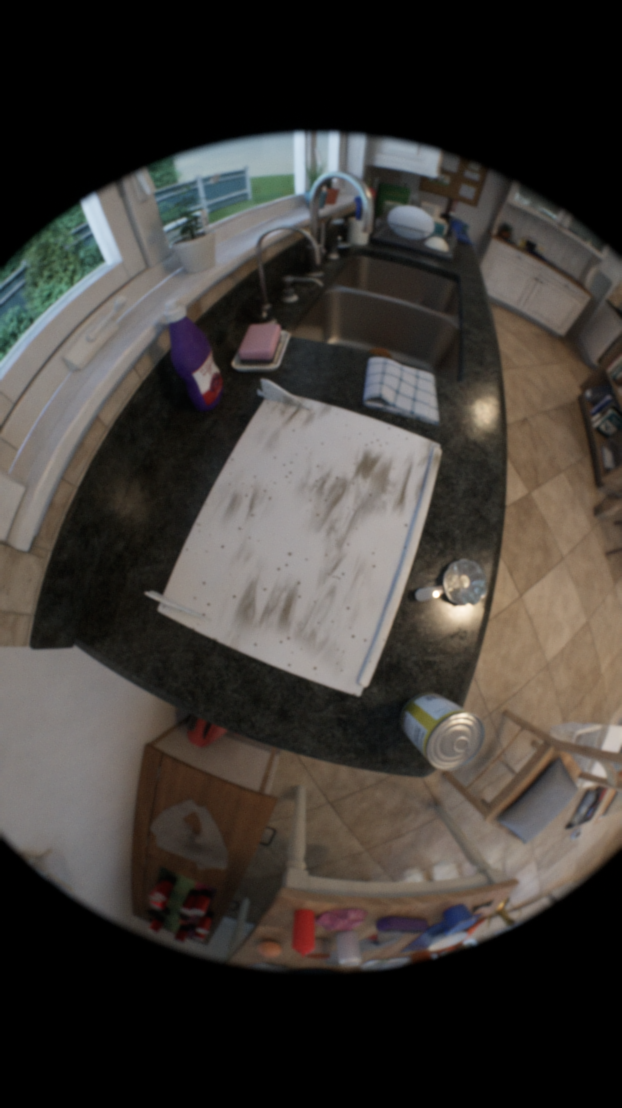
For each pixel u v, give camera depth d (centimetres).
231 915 76.9
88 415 27.0
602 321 136.2
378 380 45.8
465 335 54.3
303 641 37.9
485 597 40.1
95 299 23.7
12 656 24.7
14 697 24.1
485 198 84.4
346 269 70.0
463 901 32.5
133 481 43.8
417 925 27.7
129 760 63.0
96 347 27.5
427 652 38.4
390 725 36.0
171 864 58.6
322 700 36.9
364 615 38.7
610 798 88.0
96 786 44.6
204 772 72.4
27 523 22.8
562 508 142.7
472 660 38.3
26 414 23.1
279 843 99.9
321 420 45.5
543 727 113.4
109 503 39.9
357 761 35.0
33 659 29.2
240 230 38.8
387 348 80.9
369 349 82.4
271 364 49.0
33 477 23.4
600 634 124.6
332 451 44.2
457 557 41.5
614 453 138.3
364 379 48.8
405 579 38.9
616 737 85.8
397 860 95.7
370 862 95.9
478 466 45.1
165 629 38.6
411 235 67.2
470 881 43.1
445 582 39.3
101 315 26.3
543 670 121.3
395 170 67.7
